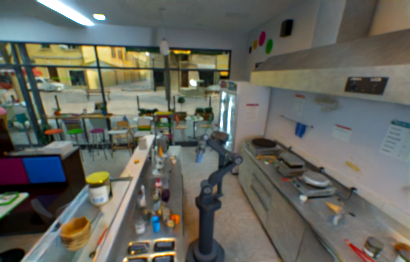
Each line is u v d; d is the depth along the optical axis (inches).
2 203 69.92
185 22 143.43
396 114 55.14
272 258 81.33
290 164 83.36
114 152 187.21
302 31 96.16
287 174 83.66
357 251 47.58
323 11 66.12
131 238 50.96
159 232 53.10
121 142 215.06
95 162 165.32
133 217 58.44
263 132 137.80
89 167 156.31
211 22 141.89
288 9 107.94
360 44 49.81
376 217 60.55
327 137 81.22
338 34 60.55
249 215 106.21
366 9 58.89
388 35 44.40
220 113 181.99
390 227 56.55
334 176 76.00
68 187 102.92
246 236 92.19
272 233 84.34
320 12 67.52
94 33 156.13
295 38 102.03
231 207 112.36
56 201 92.83
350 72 44.95
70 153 105.37
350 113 70.02
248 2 102.13
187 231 94.38
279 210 77.87
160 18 134.53
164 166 78.48
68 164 103.41
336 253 48.83
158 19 136.98
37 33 151.09
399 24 53.93
